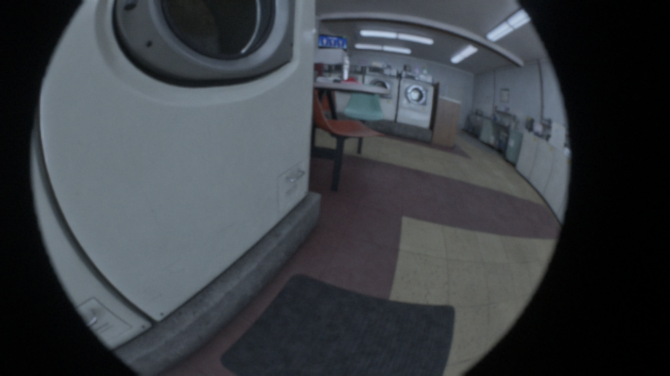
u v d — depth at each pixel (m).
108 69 0.110
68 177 0.072
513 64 1.463
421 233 0.800
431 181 1.382
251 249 0.533
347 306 0.473
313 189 1.275
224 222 0.406
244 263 0.474
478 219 0.784
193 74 0.254
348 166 1.670
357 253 0.731
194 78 0.262
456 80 5.370
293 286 0.569
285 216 0.703
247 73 0.368
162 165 0.244
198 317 0.268
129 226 0.184
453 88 5.601
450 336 0.193
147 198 0.221
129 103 0.165
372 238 0.816
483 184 1.252
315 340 0.348
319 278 0.612
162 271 0.240
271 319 0.424
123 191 0.176
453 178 1.426
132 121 0.178
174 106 0.242
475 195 1.079
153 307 0.192
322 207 1.078
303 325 0.407
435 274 0.524
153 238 0.230
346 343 0.326
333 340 0.344
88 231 0.100
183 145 0.277
